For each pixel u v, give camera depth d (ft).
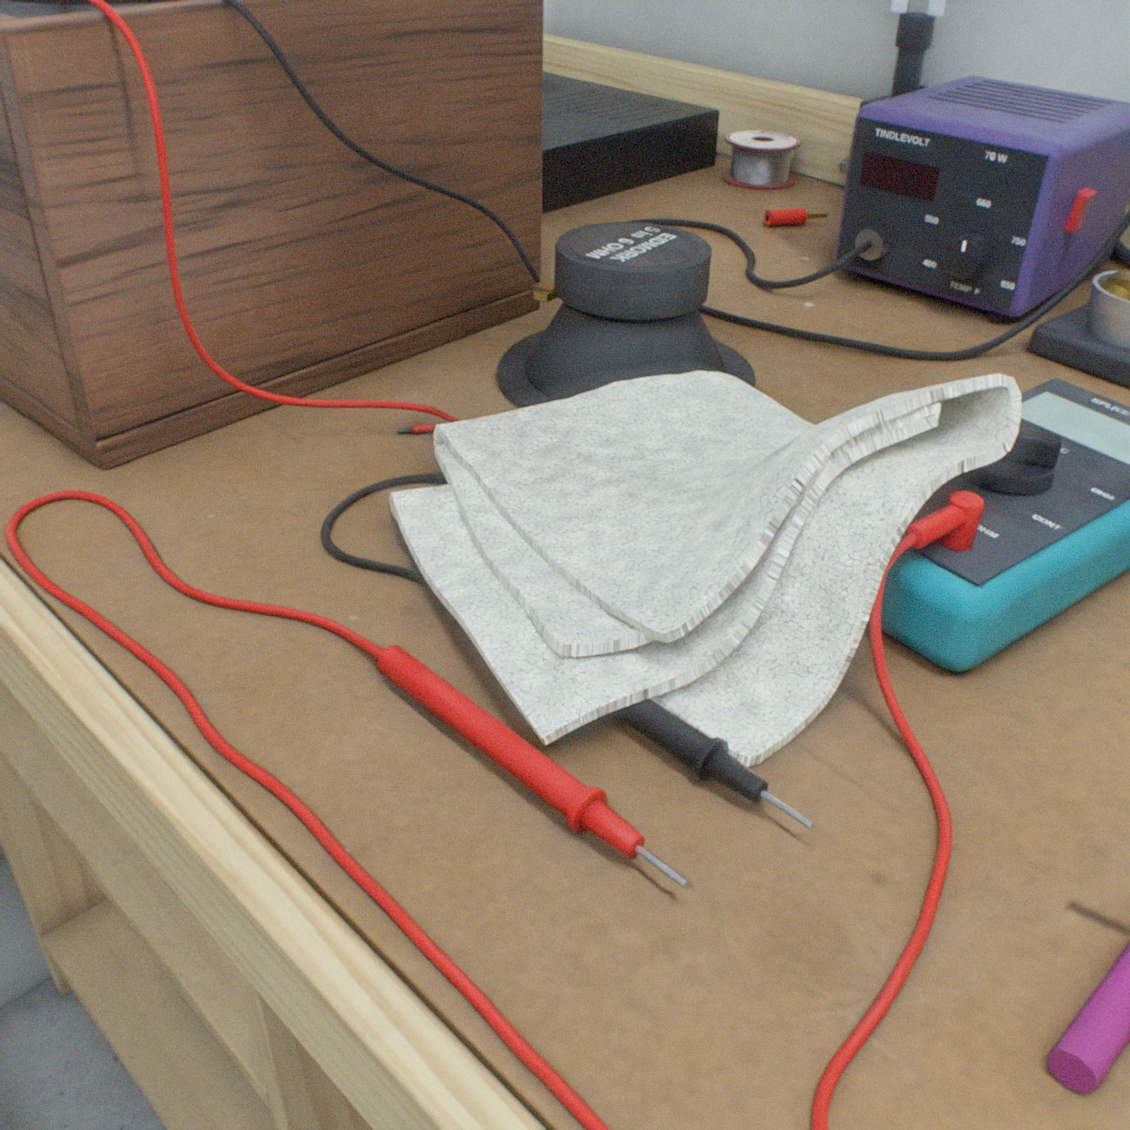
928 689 1.185
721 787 1.060
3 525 1.407
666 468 1.446
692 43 3.019
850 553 1.137
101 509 1.443
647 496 1.374
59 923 4.008
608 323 1.662
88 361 1.439
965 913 0.943
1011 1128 0.787
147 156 1.387
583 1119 0.778
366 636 1.238
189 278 1.498
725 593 1.121
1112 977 0.854
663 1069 0.820
